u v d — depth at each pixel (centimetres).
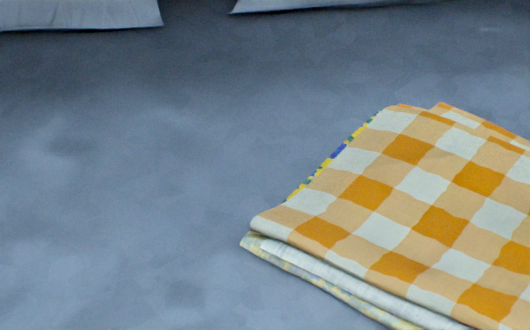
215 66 54.8
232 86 53.1
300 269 40.9
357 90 52.8
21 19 57.2
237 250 42.7
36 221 44.2
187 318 39.4
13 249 42.7
